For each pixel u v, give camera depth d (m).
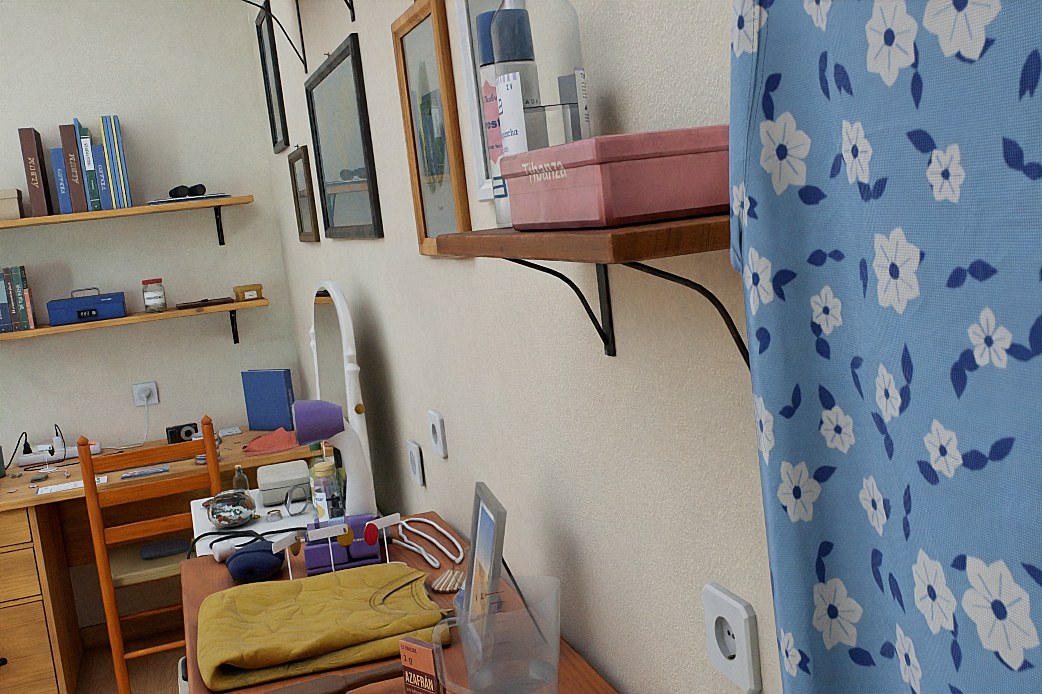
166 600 4.280
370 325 2.644
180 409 4.231
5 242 3.988
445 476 2.101
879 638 0.603
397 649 1.460
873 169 0.521
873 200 0.525
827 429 0.608
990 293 0.460
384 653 1.455
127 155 4.089
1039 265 0.431
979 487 0.484
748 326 0.628
